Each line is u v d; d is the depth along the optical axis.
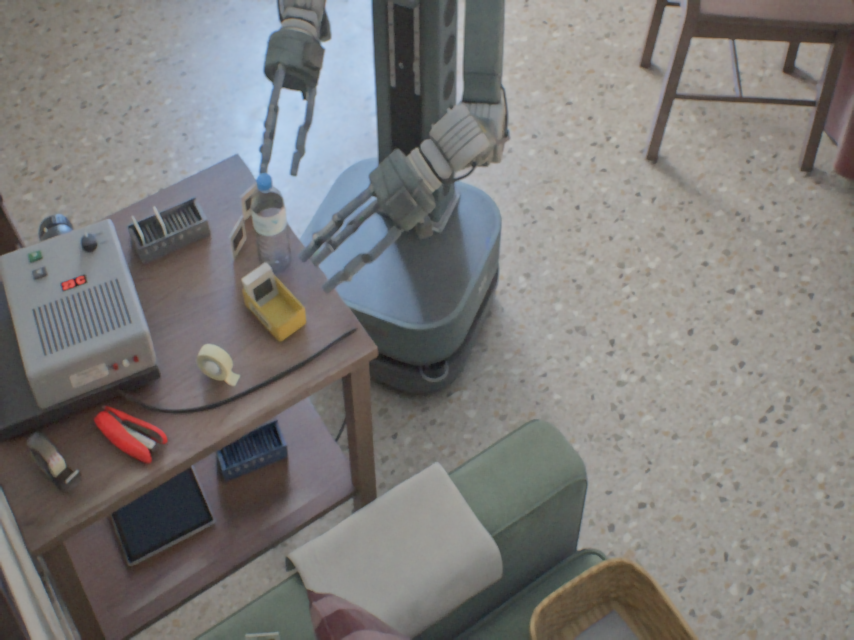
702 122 3.301
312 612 1.538
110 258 1.786
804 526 2.518
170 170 3.203
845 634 2.367
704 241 3.025
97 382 1.720
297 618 1.748
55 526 1.640
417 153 1.702
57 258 1.787
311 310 1.874
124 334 1.695
